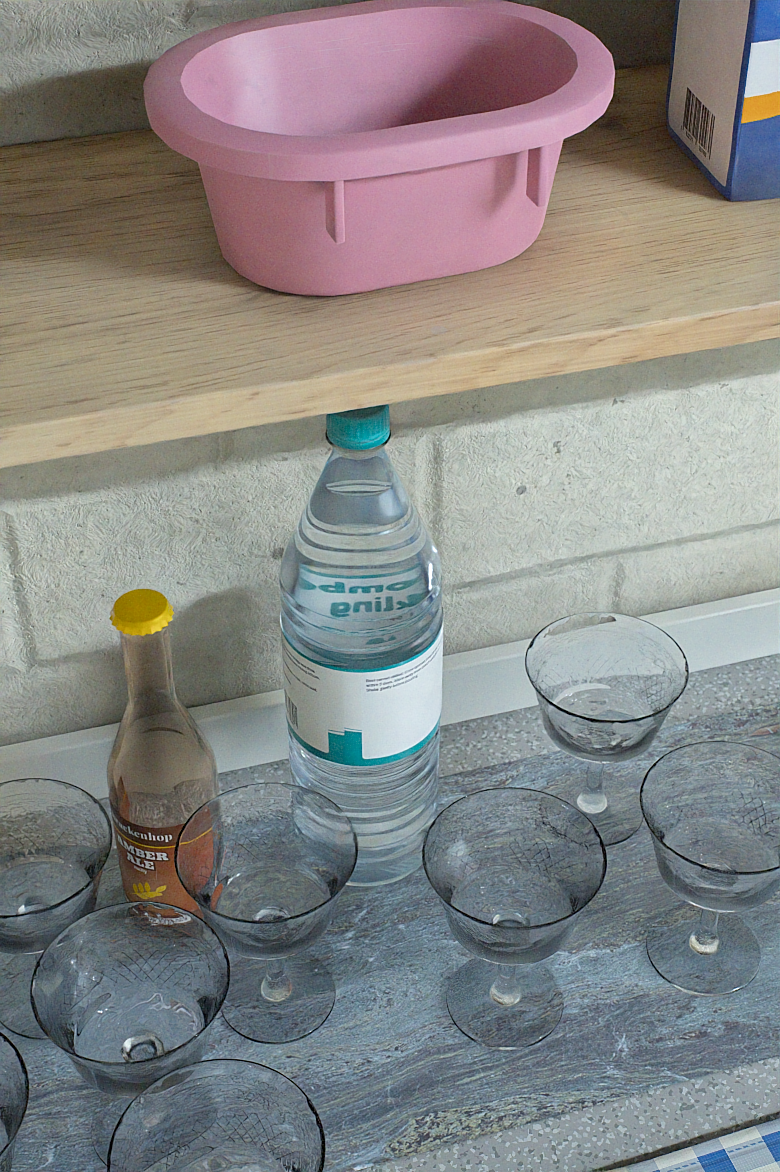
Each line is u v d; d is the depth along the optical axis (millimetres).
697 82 747
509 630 1083
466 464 988
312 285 668
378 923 969
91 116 792
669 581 1098
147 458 920
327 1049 903
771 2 681
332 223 628
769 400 1026
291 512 972
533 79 712
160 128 639
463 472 991
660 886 990
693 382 1000
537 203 652
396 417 952
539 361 654
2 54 762
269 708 1041
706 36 730
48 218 729
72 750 1015
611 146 783
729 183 733
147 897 933
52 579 951
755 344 996
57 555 942
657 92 831
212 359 639
